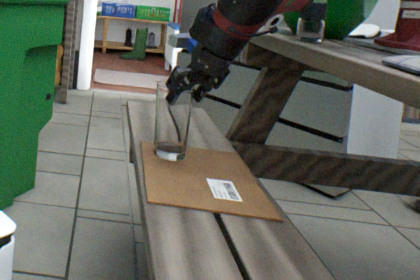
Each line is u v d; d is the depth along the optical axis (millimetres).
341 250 1333
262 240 620
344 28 967
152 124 1114
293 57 823
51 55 1579
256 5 676
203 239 610
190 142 1003
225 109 2106
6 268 548
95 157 1899
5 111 1371
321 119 1719
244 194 752
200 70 801
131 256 1215
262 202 728
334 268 1239
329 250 1327
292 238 632
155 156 891
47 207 1441
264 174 1099
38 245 1230
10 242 554
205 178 805
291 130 1821
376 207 1640
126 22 5249
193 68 797
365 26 1121
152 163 854
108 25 5269
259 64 1090
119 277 1123
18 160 1485
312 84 1755
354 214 1570
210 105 2183
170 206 696
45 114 1583
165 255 566
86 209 1453
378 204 1667
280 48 888
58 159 1841
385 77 552
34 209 1422
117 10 4877
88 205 1478
